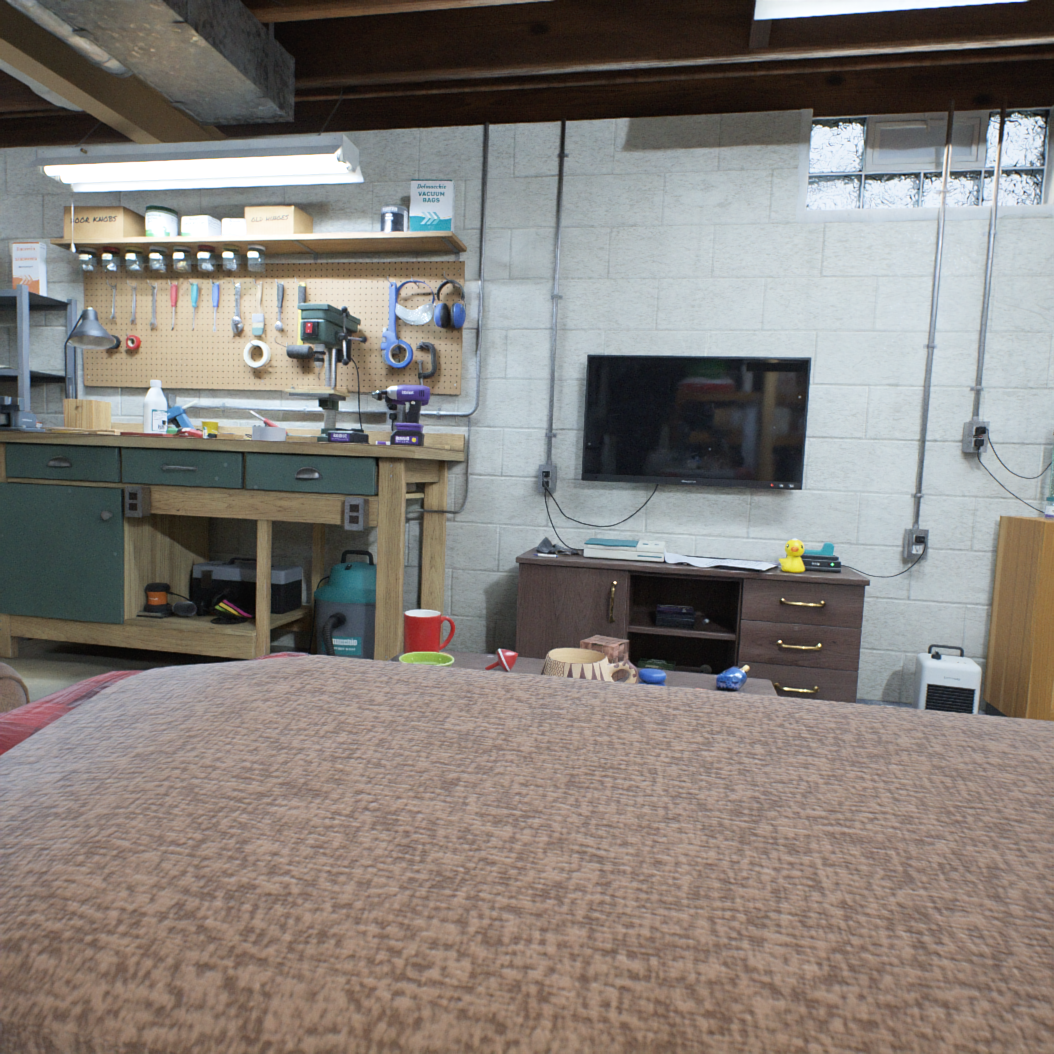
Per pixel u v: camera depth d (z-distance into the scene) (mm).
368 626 2855
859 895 74
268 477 2699
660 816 85
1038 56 2558
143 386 3391
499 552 3154
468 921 71
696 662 2995
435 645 1597
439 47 2658
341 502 2671
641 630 2690
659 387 2879
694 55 2496
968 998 63
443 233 2884
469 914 71
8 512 2925
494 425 3116
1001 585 2686
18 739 570
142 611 2943
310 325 2835
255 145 2635
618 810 86
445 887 75
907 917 71
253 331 3238
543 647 2732
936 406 2785
